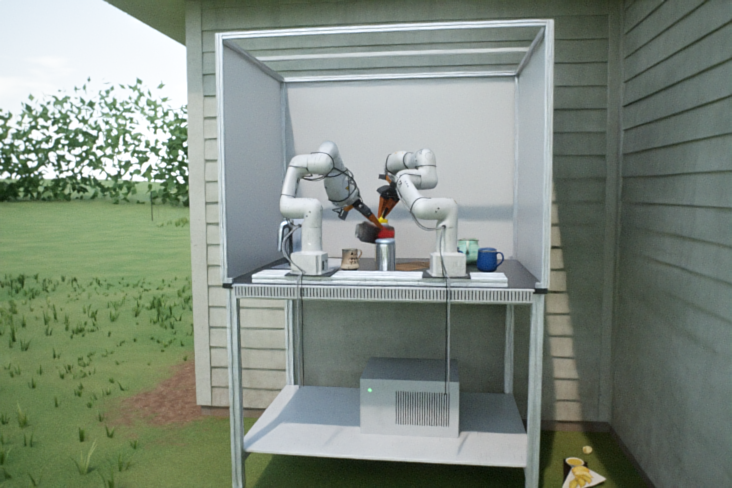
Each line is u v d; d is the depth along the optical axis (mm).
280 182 2948
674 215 2142
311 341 3097
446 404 2357
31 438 2779
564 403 2959
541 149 2152
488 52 2408
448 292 2028
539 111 2196
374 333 3055
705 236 1873
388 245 2365
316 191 2979
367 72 2942
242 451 2257
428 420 2374
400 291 2051
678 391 2094
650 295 2383
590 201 2859
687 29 2011
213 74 3047
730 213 1724
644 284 2465
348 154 2940
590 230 2868
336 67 2951
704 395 1872
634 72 2566
